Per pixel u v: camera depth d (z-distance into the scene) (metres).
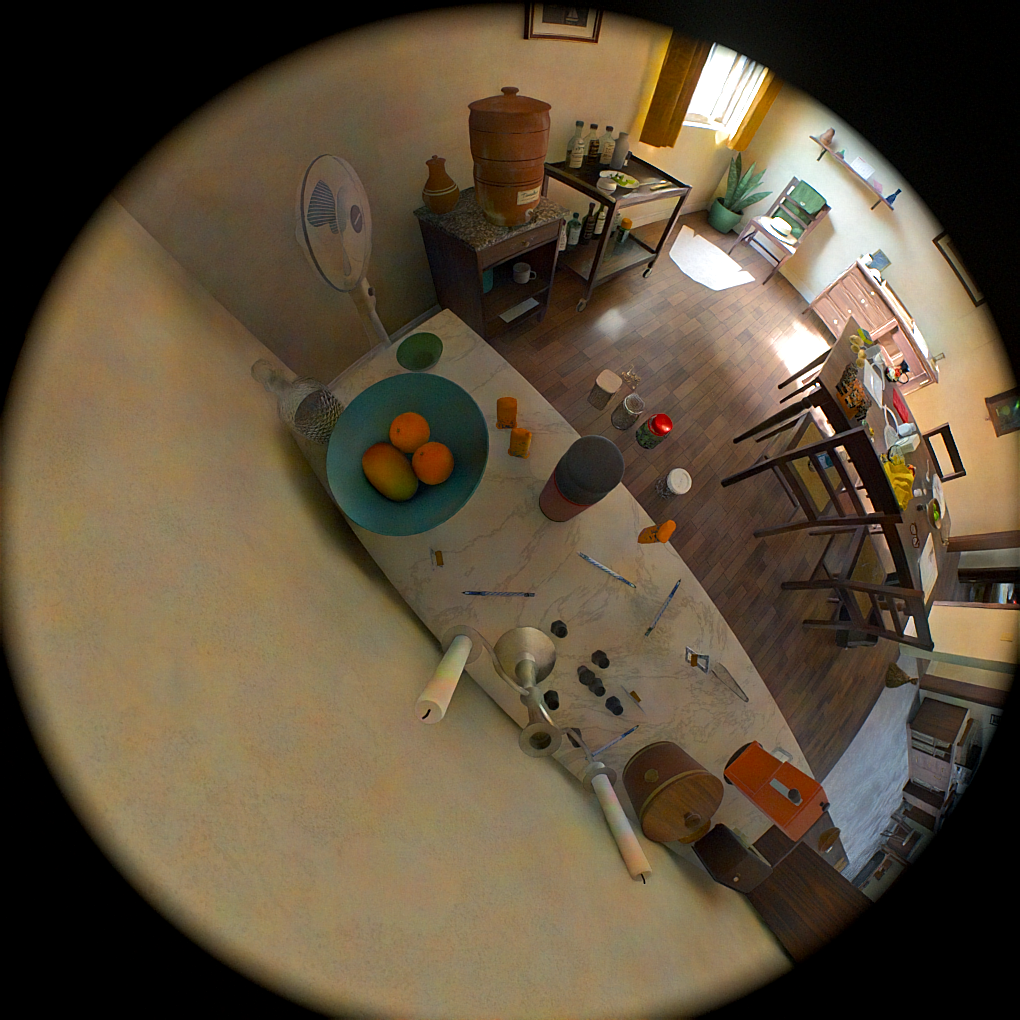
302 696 0.222
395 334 1.458
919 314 0.808
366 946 0.068
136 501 0.153
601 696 0.573
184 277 0.417
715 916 0.302
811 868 0.386
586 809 0.488
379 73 0.250
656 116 0.654
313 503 0.549
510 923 0.144
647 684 0.577
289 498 0.465
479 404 0.623
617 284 1.637
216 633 0.179
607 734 0.565
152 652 0.112
